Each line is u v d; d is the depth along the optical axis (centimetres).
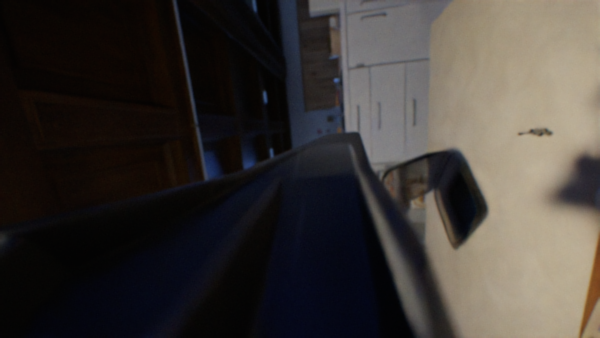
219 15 336.2
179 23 255.2
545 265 45.8
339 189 5.8
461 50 70.8
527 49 47.1
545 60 43.3
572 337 41.2
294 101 793.4
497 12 54.8
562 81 40.3
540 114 45.0
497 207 58.7
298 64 766.1
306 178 6.4
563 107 40.4
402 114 186.8
